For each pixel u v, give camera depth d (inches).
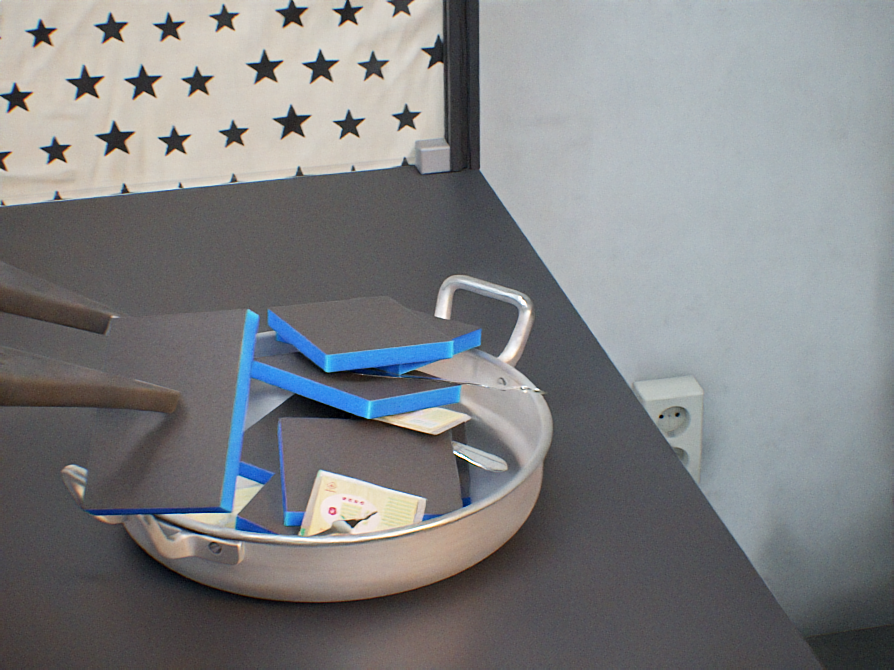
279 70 82.33
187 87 81.76
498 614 56.50
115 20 80.03
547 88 90.02
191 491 49.47
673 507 61.31
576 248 93.48
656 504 61.47
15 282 51.51
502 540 58.36
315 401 63.46
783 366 98.39
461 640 55.44
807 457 100.79
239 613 56.69
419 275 75.81
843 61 92.57
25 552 59.54
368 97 83.62
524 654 54.84
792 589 103.83
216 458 49.44
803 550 103.00
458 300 73.92
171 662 54.71
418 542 56.11
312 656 54.88
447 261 76.87
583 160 91.79
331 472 58.36
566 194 92.28
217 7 80.73
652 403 95.69
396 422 59.92
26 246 78.52
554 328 71.86
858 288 97.53
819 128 93.67
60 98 80.79
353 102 83.57
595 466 63.48
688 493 62.00
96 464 50.95
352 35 82.42
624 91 90.87
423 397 60.93
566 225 92.90
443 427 60.44
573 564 58.66
